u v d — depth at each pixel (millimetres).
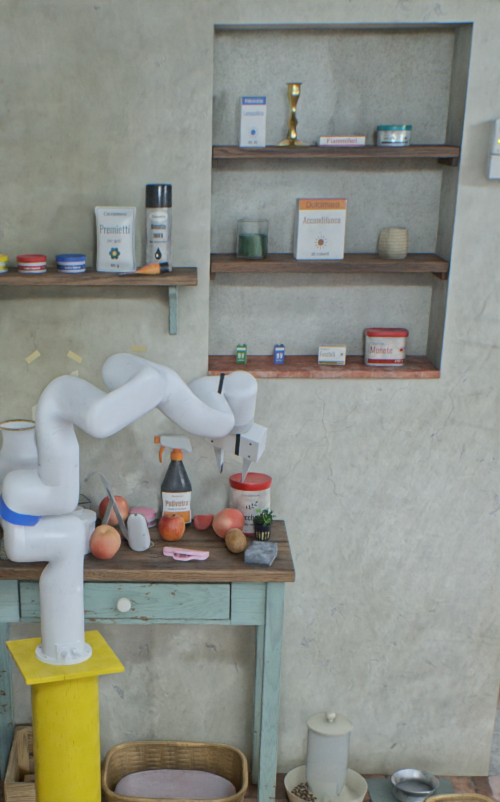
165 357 3152
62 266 2957
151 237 2923
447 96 3074
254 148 2944
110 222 2935
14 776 3475
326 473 3260
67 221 3024
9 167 2977
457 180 2964
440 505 3284
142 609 3007
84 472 3287
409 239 3218
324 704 3543
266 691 3081
